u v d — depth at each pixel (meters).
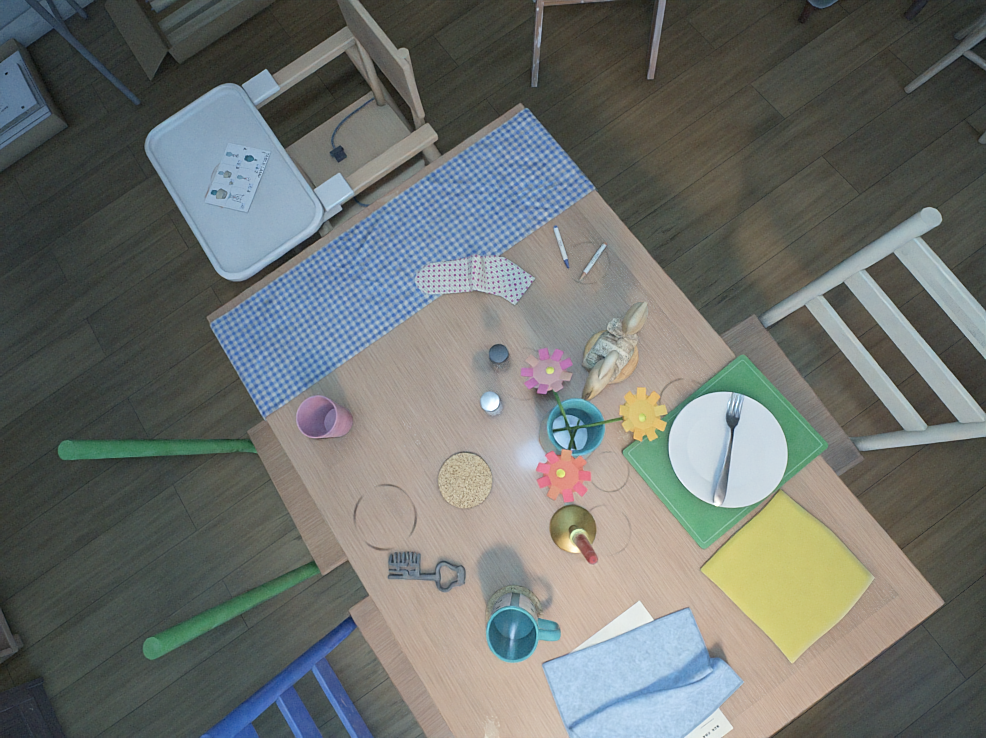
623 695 0.810
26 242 1.965
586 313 0.941
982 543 1.472
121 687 1.608
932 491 1.511
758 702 0.794
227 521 1.682
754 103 1.806
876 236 1.675
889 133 1.740
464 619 0.856
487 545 0.877
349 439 0.934
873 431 1.558
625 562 0.851
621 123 1.837
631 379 0.910
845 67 1.802
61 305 1.897
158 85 2.054
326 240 1.017
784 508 0.841
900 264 1.650
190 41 2.018
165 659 1.613
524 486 0.890
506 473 0.898
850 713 1.418
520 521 0.880
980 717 1.384
